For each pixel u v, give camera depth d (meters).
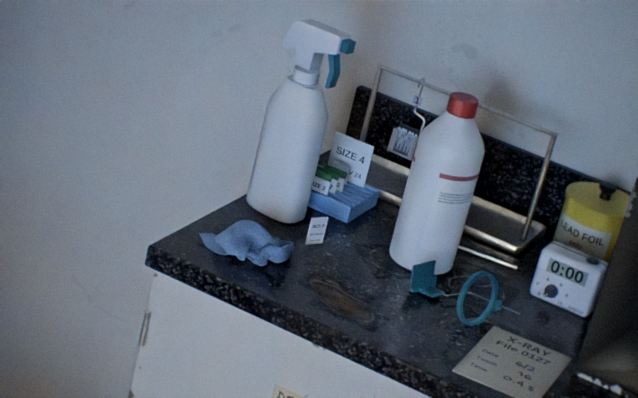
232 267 2.130
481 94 2.482
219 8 2.646
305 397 2.118
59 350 2.986
